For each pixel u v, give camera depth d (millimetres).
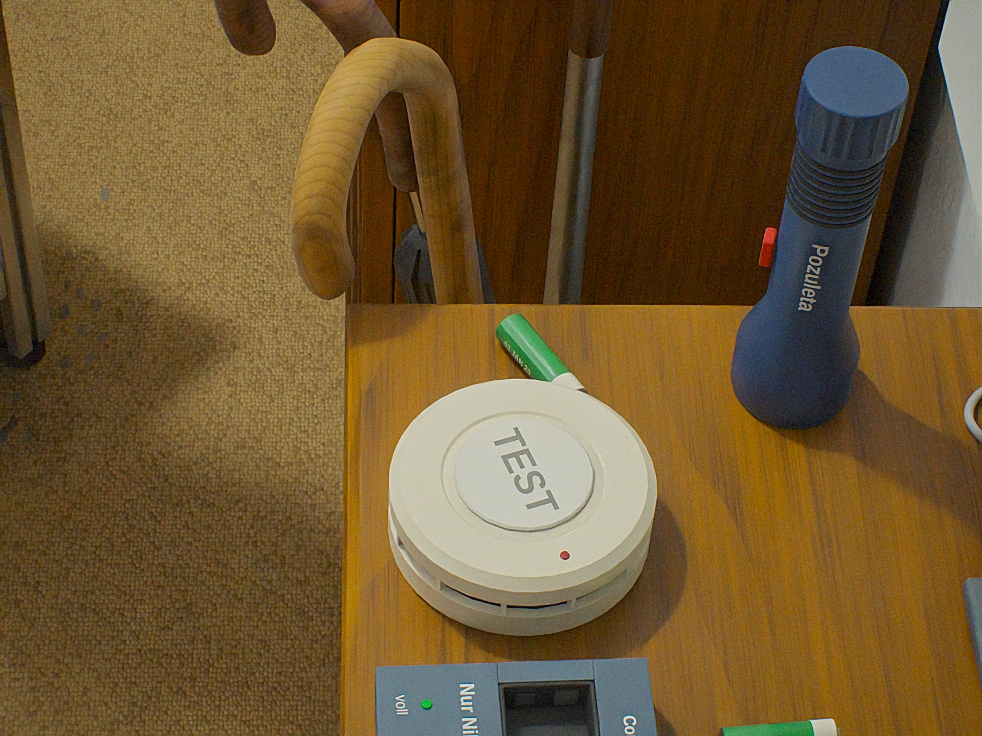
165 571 1864
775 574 906
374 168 1380
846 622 892
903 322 995
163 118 2205
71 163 2160
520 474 886
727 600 896
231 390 1990
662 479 934
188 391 1987
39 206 2122
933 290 1380
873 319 996
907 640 888
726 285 1465
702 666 876
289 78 2249
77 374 1994
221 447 1949
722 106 1346
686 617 890
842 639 887
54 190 2136
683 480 934
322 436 1962
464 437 900
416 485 883
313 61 2266
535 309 991
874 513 927
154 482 1922
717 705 865
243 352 2019
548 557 864
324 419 1974
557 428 902
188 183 2150
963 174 1311
